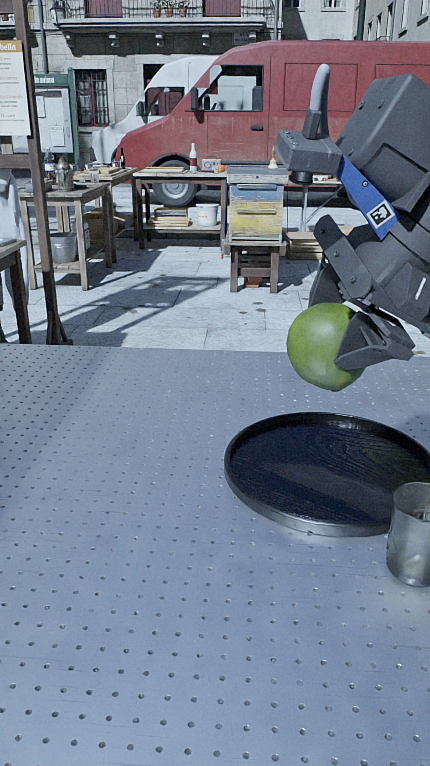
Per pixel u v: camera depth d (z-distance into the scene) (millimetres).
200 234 7028
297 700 542
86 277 4797
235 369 1278
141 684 557
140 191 6205
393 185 395
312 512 797
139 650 593
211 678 564
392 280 430
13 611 639
